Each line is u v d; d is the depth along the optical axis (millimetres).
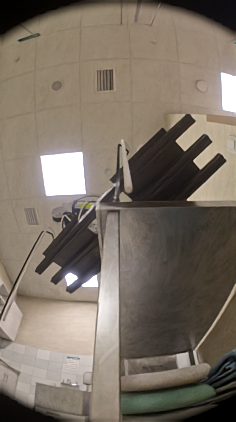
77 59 1781
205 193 1212
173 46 1676
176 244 646
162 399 192
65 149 2347
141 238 632
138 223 607
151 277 717
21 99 1985
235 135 760
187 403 177
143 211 588
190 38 1580
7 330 2493
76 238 705
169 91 2001
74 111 2122
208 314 878
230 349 696
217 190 1031
